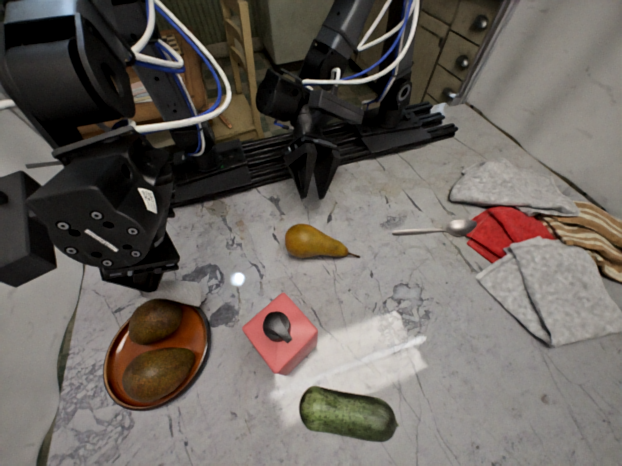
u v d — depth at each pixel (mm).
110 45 202
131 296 486
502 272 469
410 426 362
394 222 563
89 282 506
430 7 1448
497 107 729
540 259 443
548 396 377
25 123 491
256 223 574
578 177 599
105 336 446
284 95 429
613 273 467
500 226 522
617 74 484
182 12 2423
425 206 586
